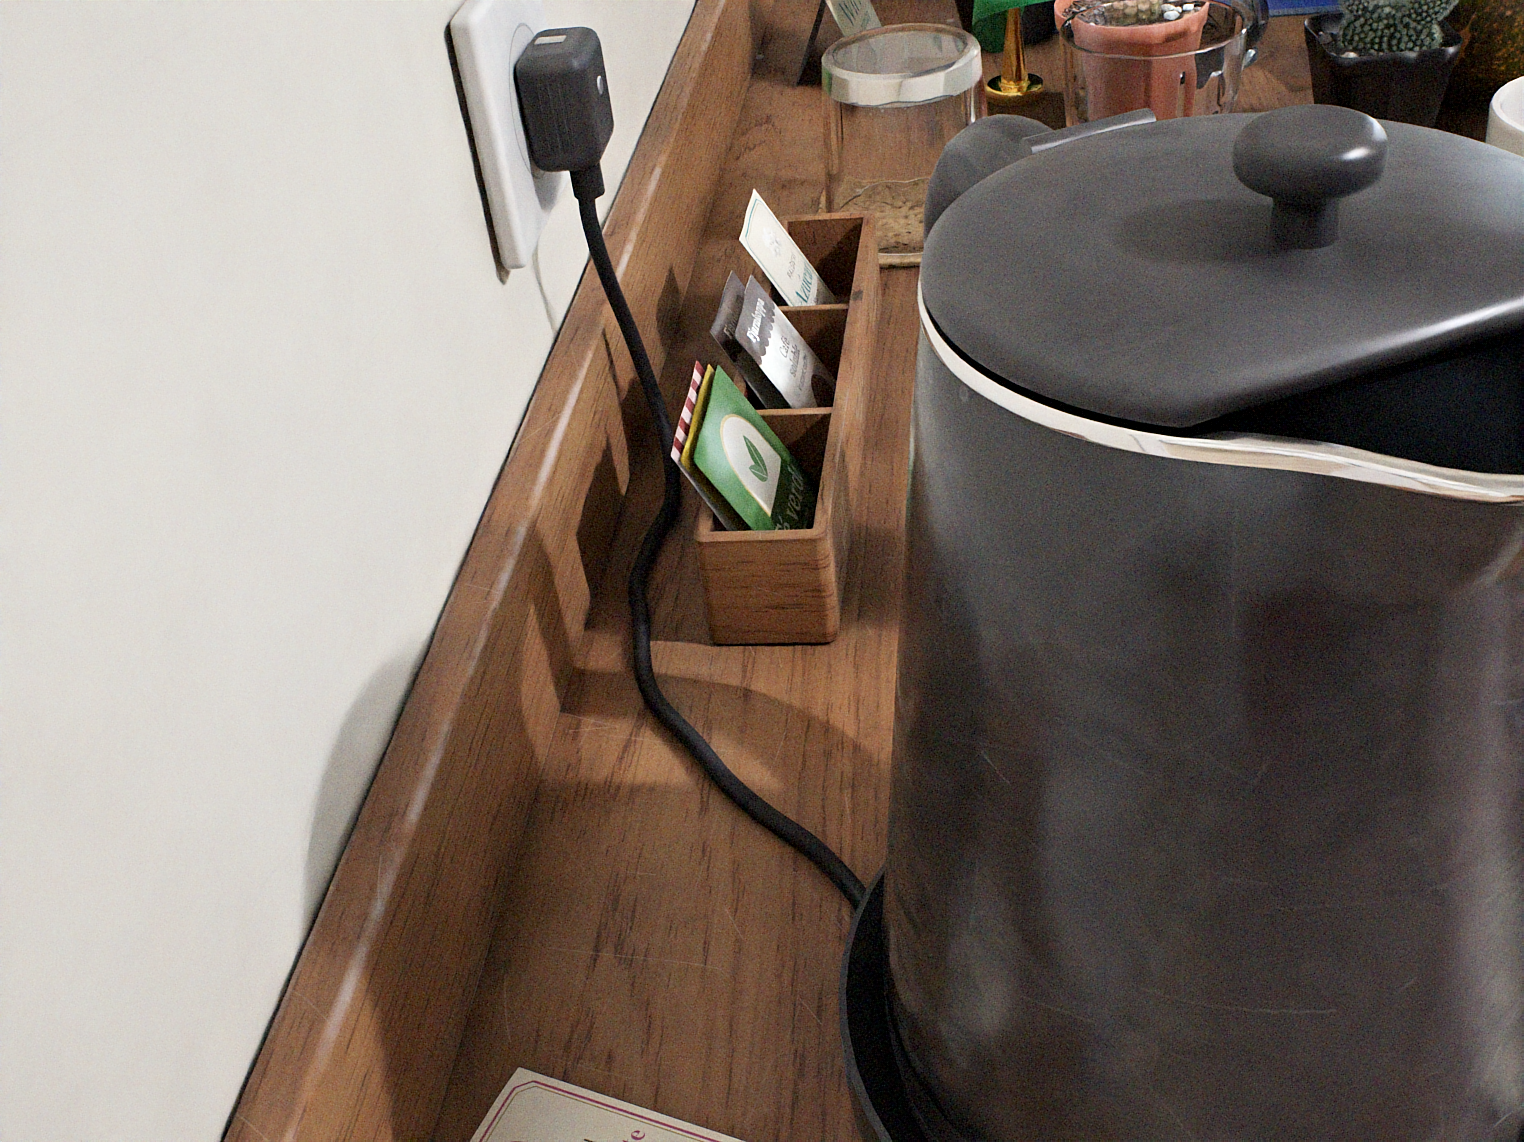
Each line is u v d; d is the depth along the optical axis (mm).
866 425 676
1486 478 235
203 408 348
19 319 284
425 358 483
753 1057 428
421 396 479
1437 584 254
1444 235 275
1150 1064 315
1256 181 267
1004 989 330
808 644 564
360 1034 374
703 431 555
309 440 401
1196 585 263
